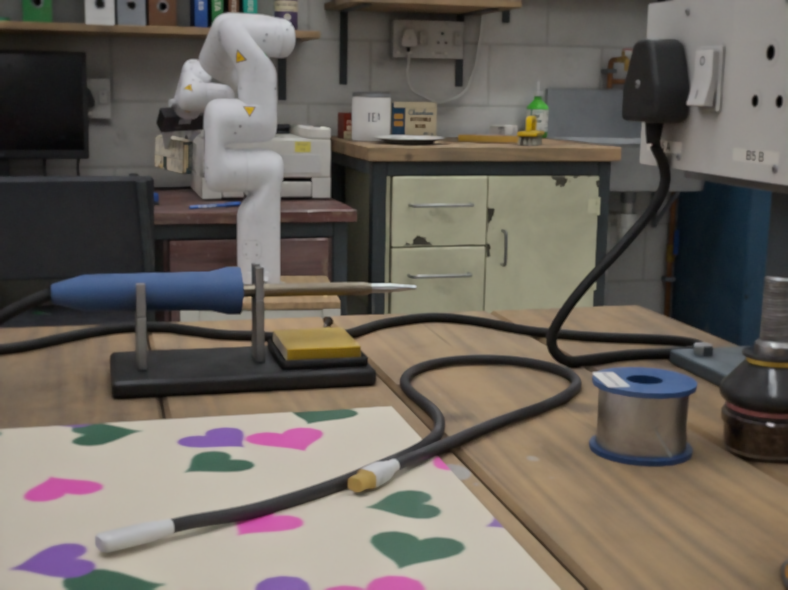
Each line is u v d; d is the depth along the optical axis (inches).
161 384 27.53
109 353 32.04
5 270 96.70
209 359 29.59
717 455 23.96
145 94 133.48
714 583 17.71
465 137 130.11
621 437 23.42
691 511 20.73
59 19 129.50
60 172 132.54
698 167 29.55
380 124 126.16
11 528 19.21
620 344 34.33
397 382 29.43
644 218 31.10
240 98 95.85
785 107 25.76
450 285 122.16
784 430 23.22
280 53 98.42
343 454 23.37
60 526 19.33
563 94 146.70
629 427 23.28
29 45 129.16
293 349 28.76
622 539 19.38
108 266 99.34
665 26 31.02
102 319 107.39
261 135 96.04
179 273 28.76
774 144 26.22
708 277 146.68
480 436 24.98
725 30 28.10
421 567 17.93
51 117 126.07
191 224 111.09
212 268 111.86
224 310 28.90
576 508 20.78
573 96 147.12
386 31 139.68
